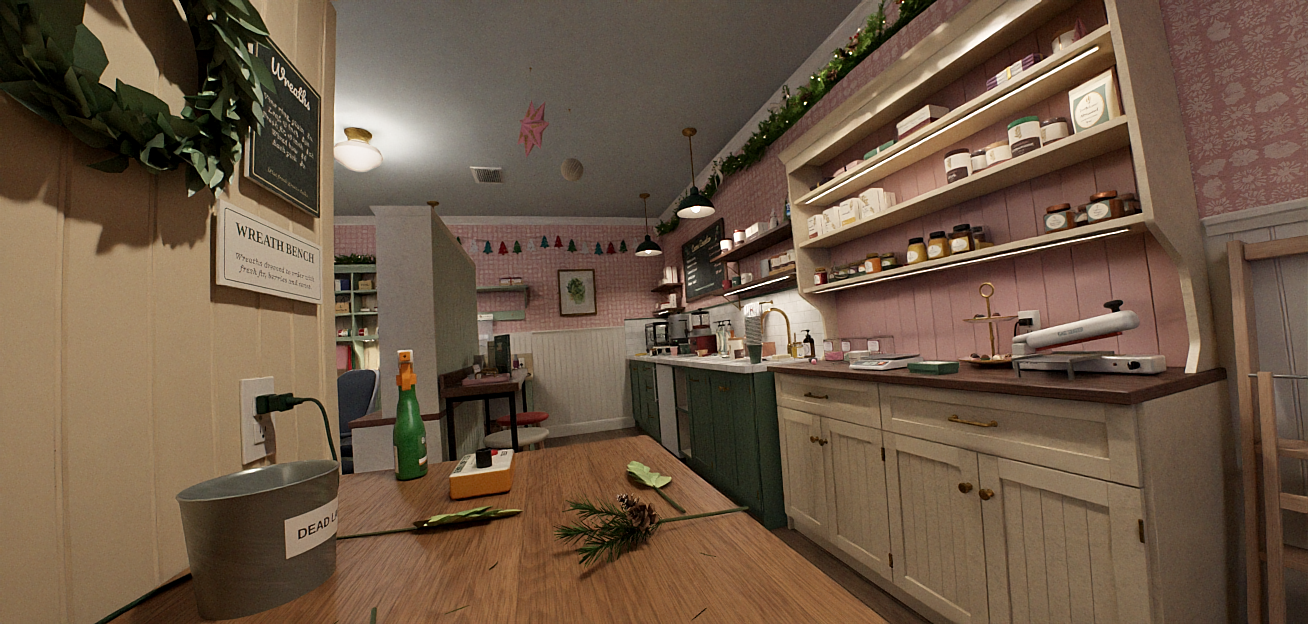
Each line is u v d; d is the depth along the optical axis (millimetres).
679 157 3654
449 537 455
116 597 338
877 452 1542
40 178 301
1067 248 1274
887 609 1475
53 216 310
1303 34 823
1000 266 1481
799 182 2358
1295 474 868
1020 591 1065
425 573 379
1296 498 782
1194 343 957
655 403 4143
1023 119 1205
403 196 3959
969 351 1614
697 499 525
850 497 1705
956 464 1232
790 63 2424
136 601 335
